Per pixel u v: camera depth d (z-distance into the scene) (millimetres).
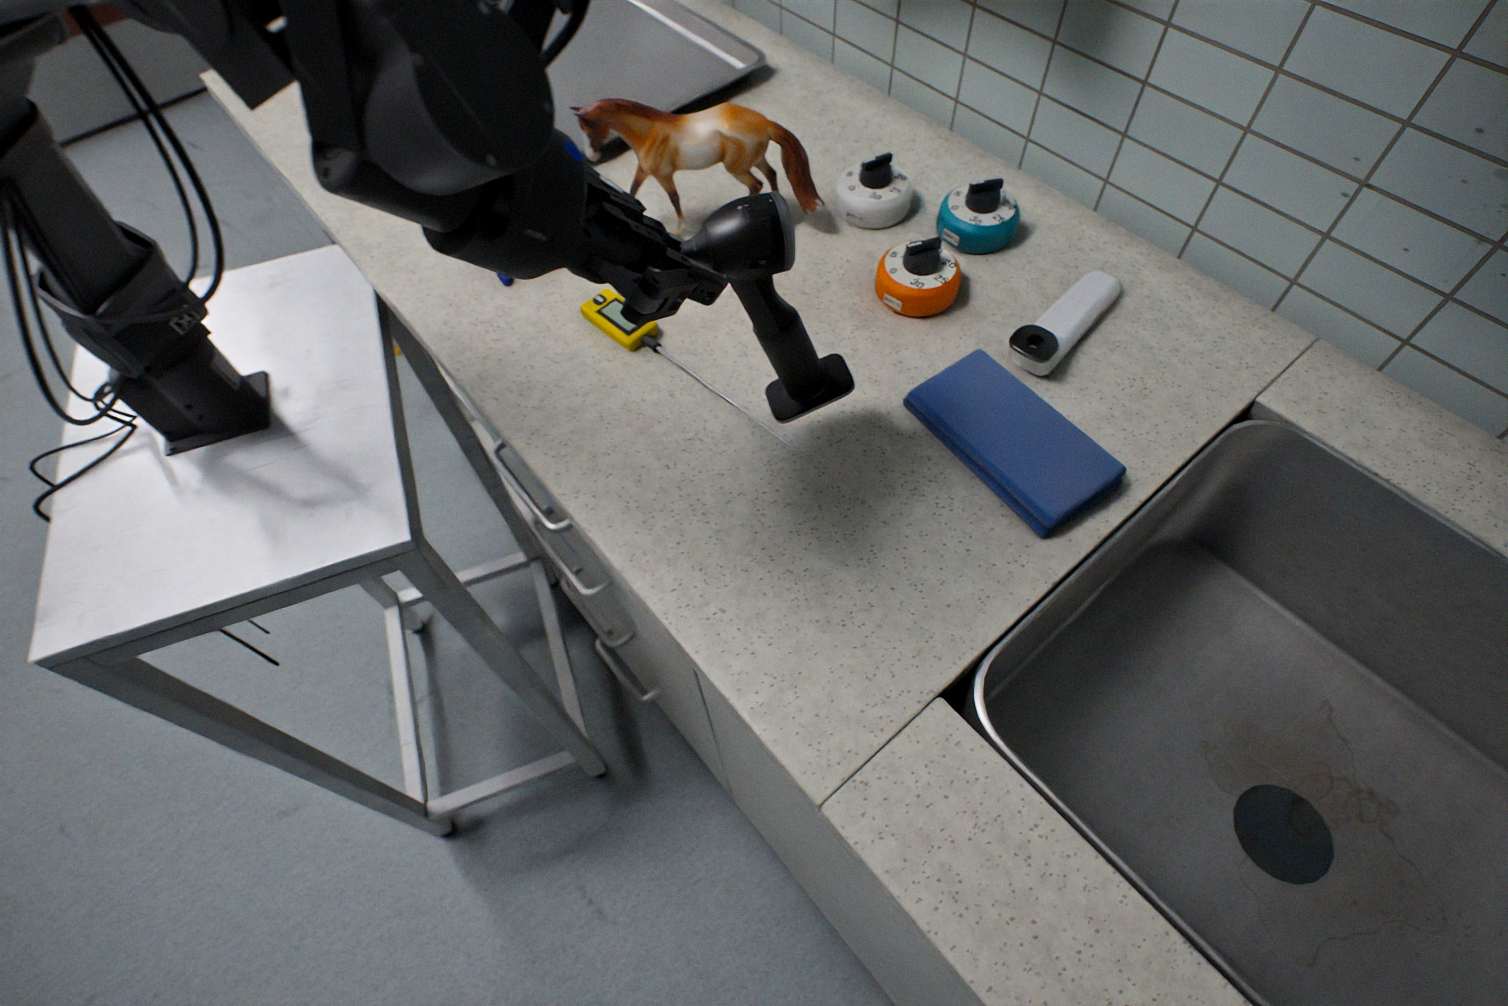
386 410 748
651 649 954
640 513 623
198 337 682
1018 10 744
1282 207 660
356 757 1433
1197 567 791
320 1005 1223
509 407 688
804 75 966
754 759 793
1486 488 608
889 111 917
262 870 1333
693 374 689
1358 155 597
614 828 1350
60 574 661
